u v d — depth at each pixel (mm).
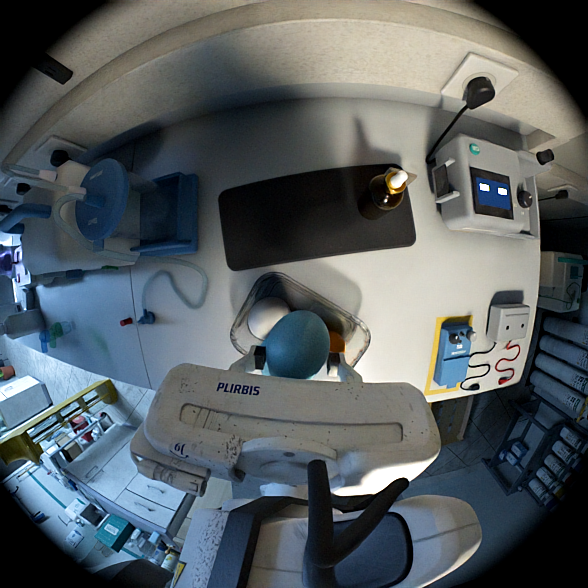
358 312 352
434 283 329
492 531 621
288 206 337
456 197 245
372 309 349
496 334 292
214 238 362
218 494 1067
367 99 292
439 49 120
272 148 328
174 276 381
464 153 211
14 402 1341
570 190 305
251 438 105
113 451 1219
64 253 200
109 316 420
